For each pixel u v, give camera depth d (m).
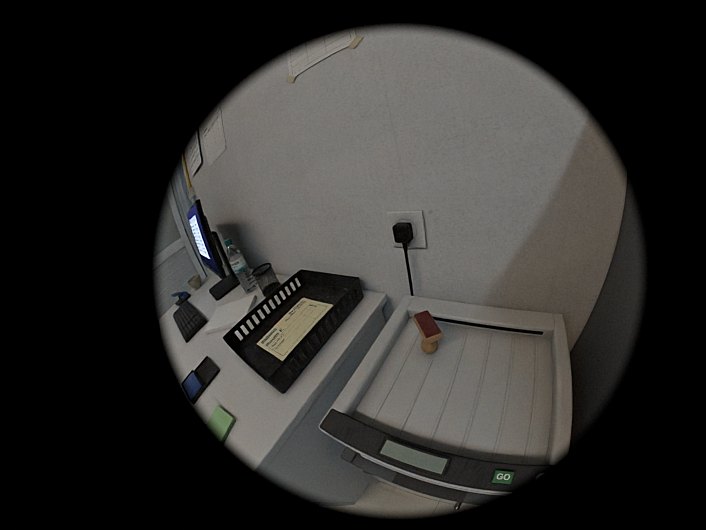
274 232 0.678
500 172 0.313
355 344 0.471
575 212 0.283
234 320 0.551
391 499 0.532
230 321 0.549
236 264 0.651
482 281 0.447
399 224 0.425
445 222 0.410
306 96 0.351
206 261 0.735
